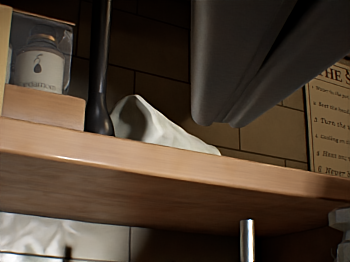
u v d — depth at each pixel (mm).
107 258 619
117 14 711
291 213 560
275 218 586
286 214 565
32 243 582
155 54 723
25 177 434
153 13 739
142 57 713
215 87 53
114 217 587
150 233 653
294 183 485
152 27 733
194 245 678
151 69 714
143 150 421
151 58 719
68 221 609
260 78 52
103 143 407
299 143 806
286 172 484
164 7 751
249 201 505
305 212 556
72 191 476
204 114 60
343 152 842
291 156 792
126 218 591
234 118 62
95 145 403
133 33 716
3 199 515
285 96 55
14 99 399
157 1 748
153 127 477
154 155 425
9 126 375
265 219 591
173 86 724
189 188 459
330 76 872
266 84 53
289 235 681
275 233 683
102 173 417
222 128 745
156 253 650
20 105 400
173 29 748
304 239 658
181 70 737
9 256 567
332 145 833
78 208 545
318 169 806
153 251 649
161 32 737
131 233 642
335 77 877
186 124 718
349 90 886
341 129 852
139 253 640
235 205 522
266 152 771
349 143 854
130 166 412
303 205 523
